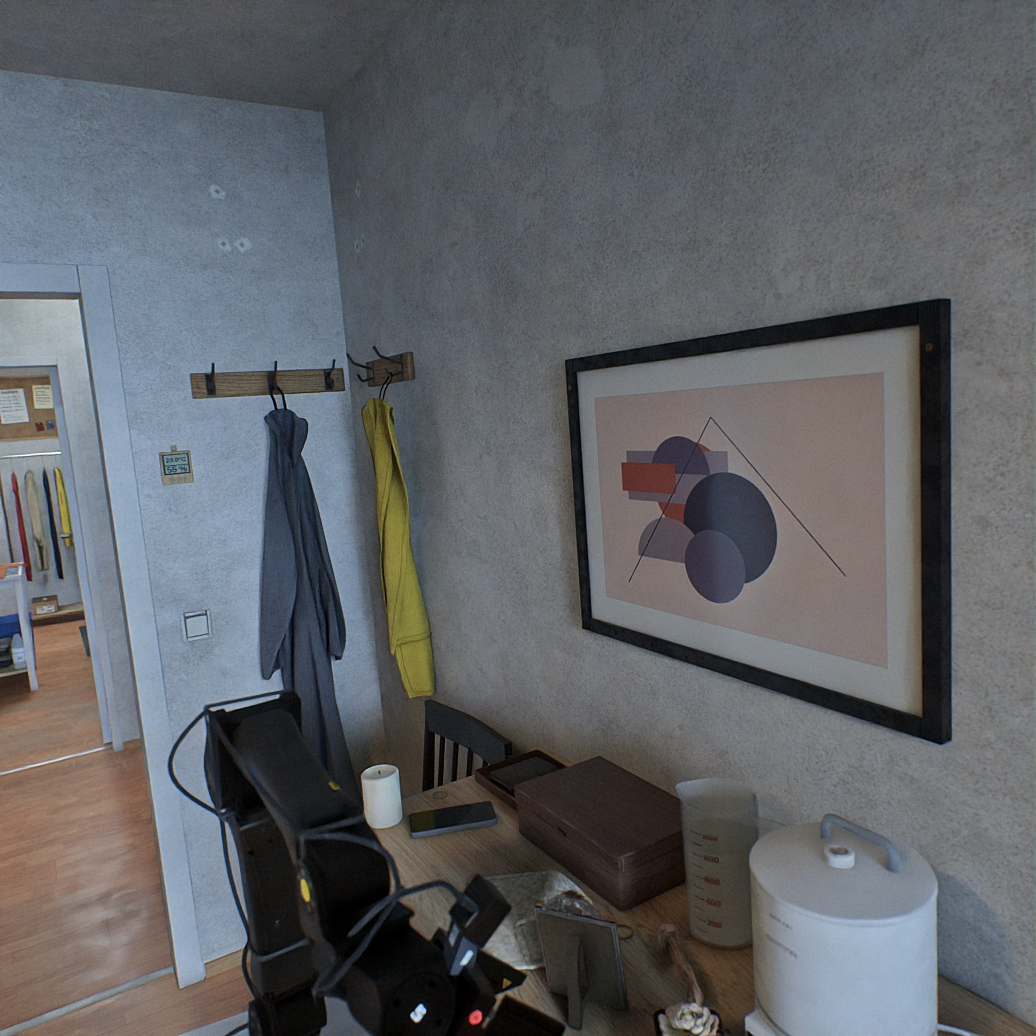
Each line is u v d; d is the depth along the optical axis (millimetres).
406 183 1950
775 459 1077
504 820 1400
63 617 7471
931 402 874
